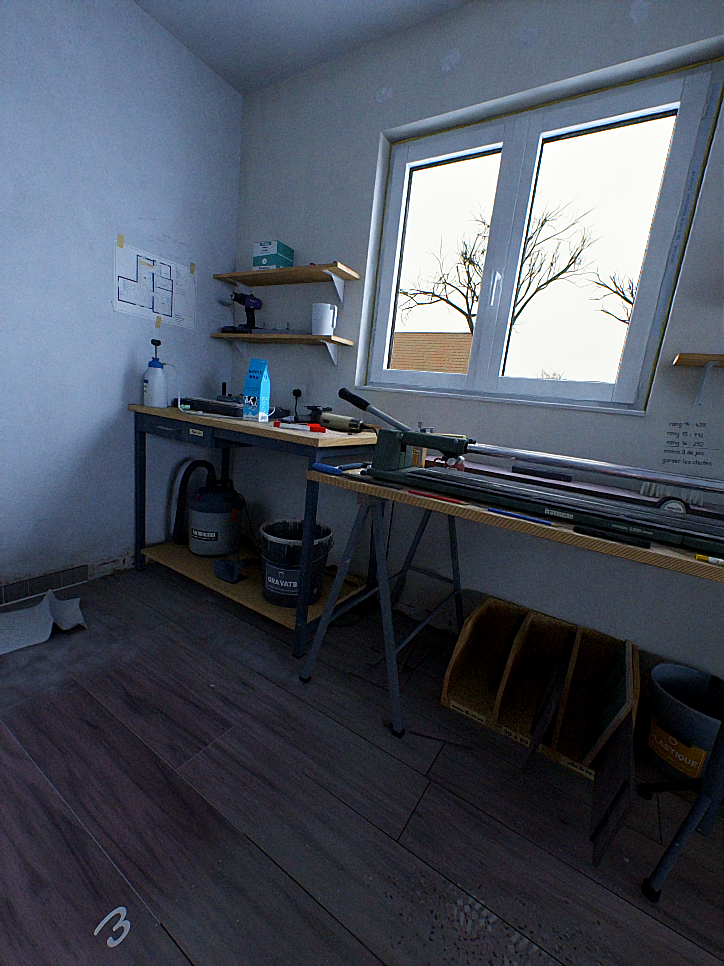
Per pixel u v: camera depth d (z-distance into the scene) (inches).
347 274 73.55
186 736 46.71
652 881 35.89
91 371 72.26
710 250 49.80
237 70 79.01
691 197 52.82
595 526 38.96
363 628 72.62
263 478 95.20
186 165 79.01
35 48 58.44
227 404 77.32
